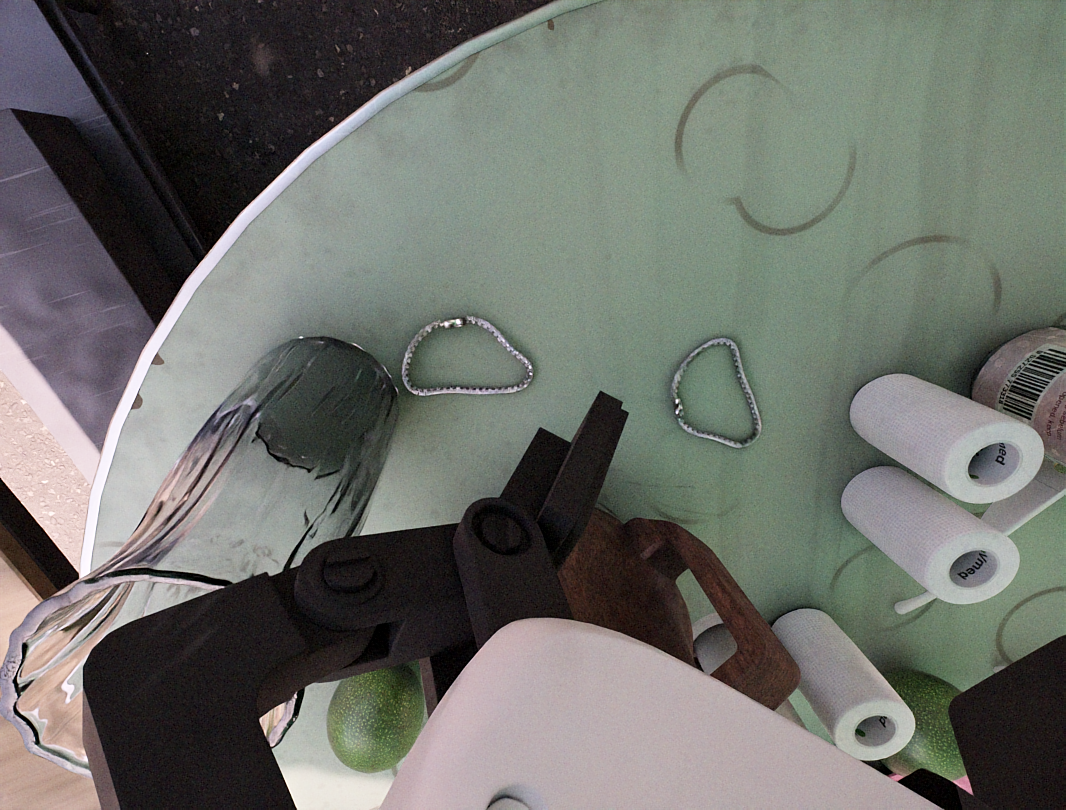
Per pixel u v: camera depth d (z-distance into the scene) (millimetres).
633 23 303
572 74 307
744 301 355
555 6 297
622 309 351
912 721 372
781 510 407
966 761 128
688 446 385
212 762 66
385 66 950
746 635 237
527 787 54
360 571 83
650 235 337
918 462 332
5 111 721
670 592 315
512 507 96
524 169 320
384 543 90
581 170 323
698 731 62
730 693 66
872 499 380
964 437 310
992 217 350
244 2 912
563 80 308
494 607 81
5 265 774
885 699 366
